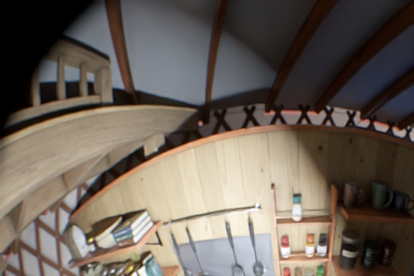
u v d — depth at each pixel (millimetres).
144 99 483
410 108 1111
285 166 656
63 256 547
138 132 391
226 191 702
